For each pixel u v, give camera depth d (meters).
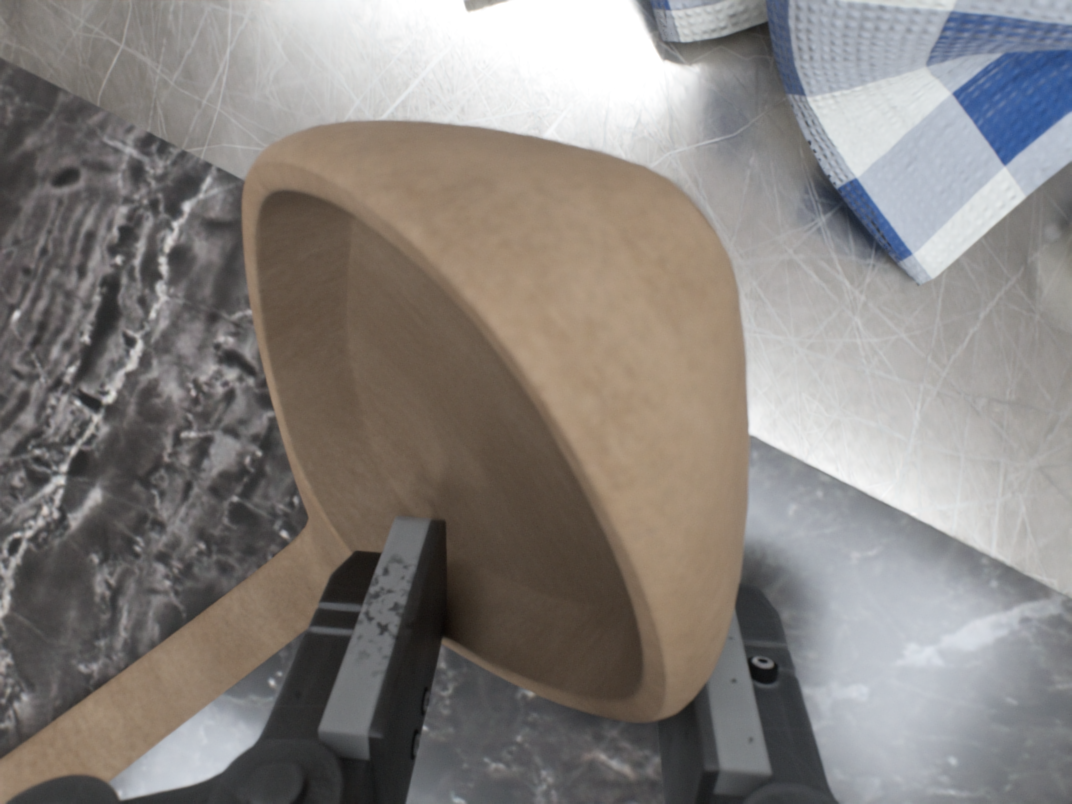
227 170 0.147
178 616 0.149
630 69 0.135
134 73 0.149
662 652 0.063
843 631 0.131
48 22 0.151
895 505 0.132
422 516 0.125
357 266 0.099
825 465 0.134
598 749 0.138
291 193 0.079
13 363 0.152
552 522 0.099
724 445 0.056
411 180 0.053
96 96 0.150
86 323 0.149
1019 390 0.129
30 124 0.149
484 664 0.108
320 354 0.111
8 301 0.152
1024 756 0.128
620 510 0.051
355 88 0.143
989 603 0.128
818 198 0.132
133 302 0.148
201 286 0.146
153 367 0.148
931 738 0.130
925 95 0.115
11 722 0.156
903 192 0.120
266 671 0.147
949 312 0.130
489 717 0.141
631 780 0.138
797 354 0.133
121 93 0.150
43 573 0.153
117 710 0.142
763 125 0.133
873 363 0.132
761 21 0.126
